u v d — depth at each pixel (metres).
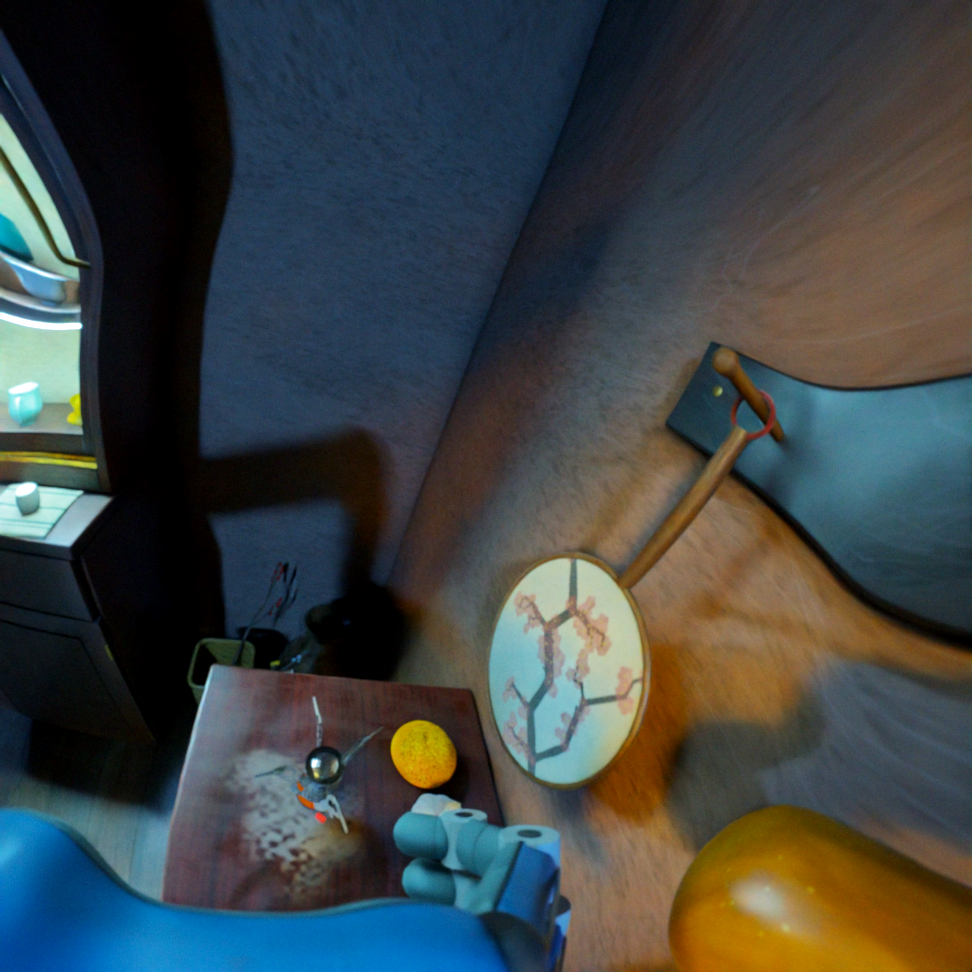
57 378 0.540
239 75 0.323
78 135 0.236
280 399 0.702
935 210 0.109
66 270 0.405
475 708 0.469
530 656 0.298
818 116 0.142
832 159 0.133
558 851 0.125
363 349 0.653
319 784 0.260
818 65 0.149
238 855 0.263
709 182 0.176
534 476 0.415
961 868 0.085
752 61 0.175
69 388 0.567
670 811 0.195
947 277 0.102
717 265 0.170
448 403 0.747
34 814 0.053
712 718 0.184
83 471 0.478
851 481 0.103
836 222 0.125
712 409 0.187
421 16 0.314
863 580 0.097
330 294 0.574
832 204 0.128
